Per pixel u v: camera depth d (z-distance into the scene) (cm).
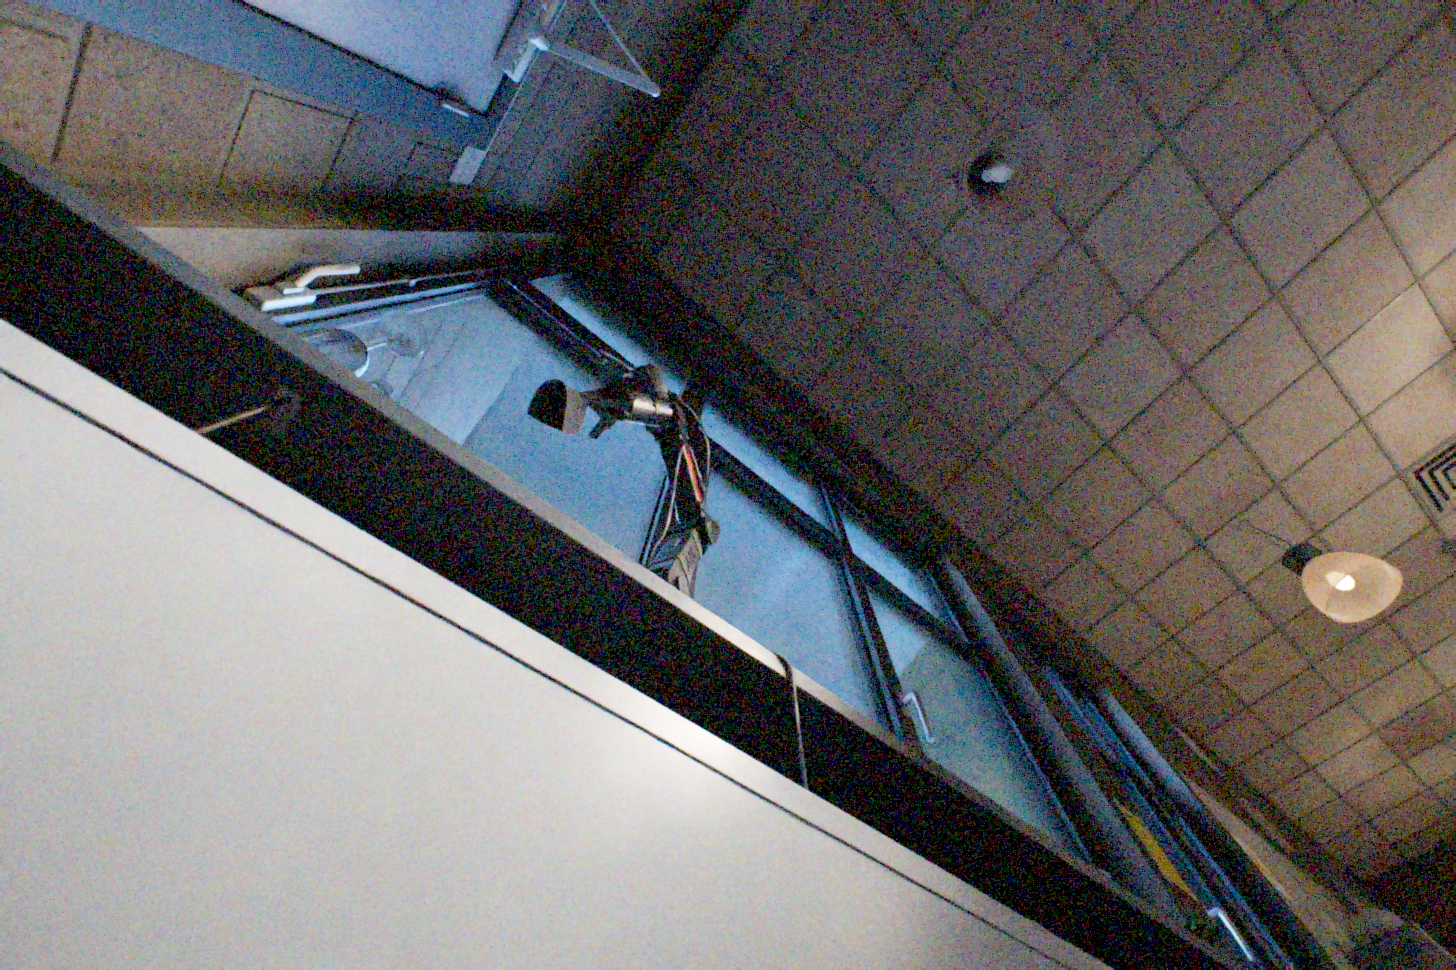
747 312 308.1
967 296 307.7
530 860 24.9
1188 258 301.5
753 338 314.6
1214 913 170.0
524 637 33.6
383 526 51.7
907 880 42.0
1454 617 413.8
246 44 64.1
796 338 315.2
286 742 21.9
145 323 43.6
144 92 60.2
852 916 35.6
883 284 304.0
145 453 26.3
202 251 71.2
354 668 25.7
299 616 25.7
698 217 287.9
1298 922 213.5
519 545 52.9
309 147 85.0
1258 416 342.0
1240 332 319.7
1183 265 303.5
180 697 20.7
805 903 33.7
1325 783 490.0
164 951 16.2
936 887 43.5
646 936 25.9
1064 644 332.5
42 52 50.6
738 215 287.9
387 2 78.6
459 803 24.6
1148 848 149.5
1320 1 255.9
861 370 324.0
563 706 32.1
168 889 17.1
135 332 43.8
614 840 28.3
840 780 68.1
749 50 258.5
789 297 305.7
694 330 248.1
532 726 29.8
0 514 20.9
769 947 29.9
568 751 30.2
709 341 254.1
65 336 43.8
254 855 19.0
